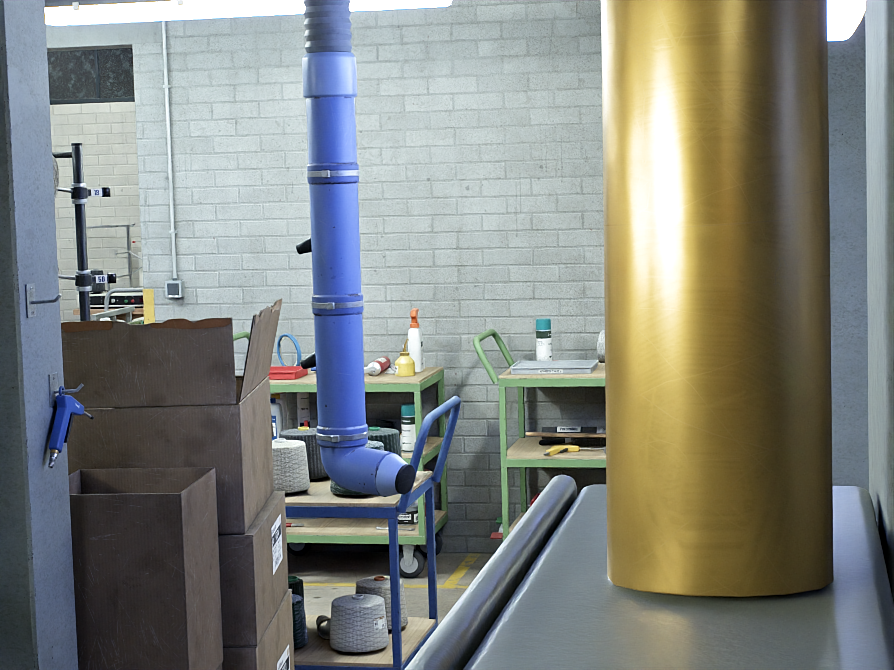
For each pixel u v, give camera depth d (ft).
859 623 1.525
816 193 1.629
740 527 1.588
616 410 1.661
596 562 1.788
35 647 12.085
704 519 1.594
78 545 12.924
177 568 12.869
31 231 12.053
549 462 23.313
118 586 12.924
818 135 1.633
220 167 25.682
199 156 25.729
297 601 18.129
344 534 24.018
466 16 24.749
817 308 1.628
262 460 15.323
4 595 12.432
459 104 24.891
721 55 1.590
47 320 12.293
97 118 41.558
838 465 17.072
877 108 2.052
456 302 25.179
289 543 25.654
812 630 1.507
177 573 12.873
